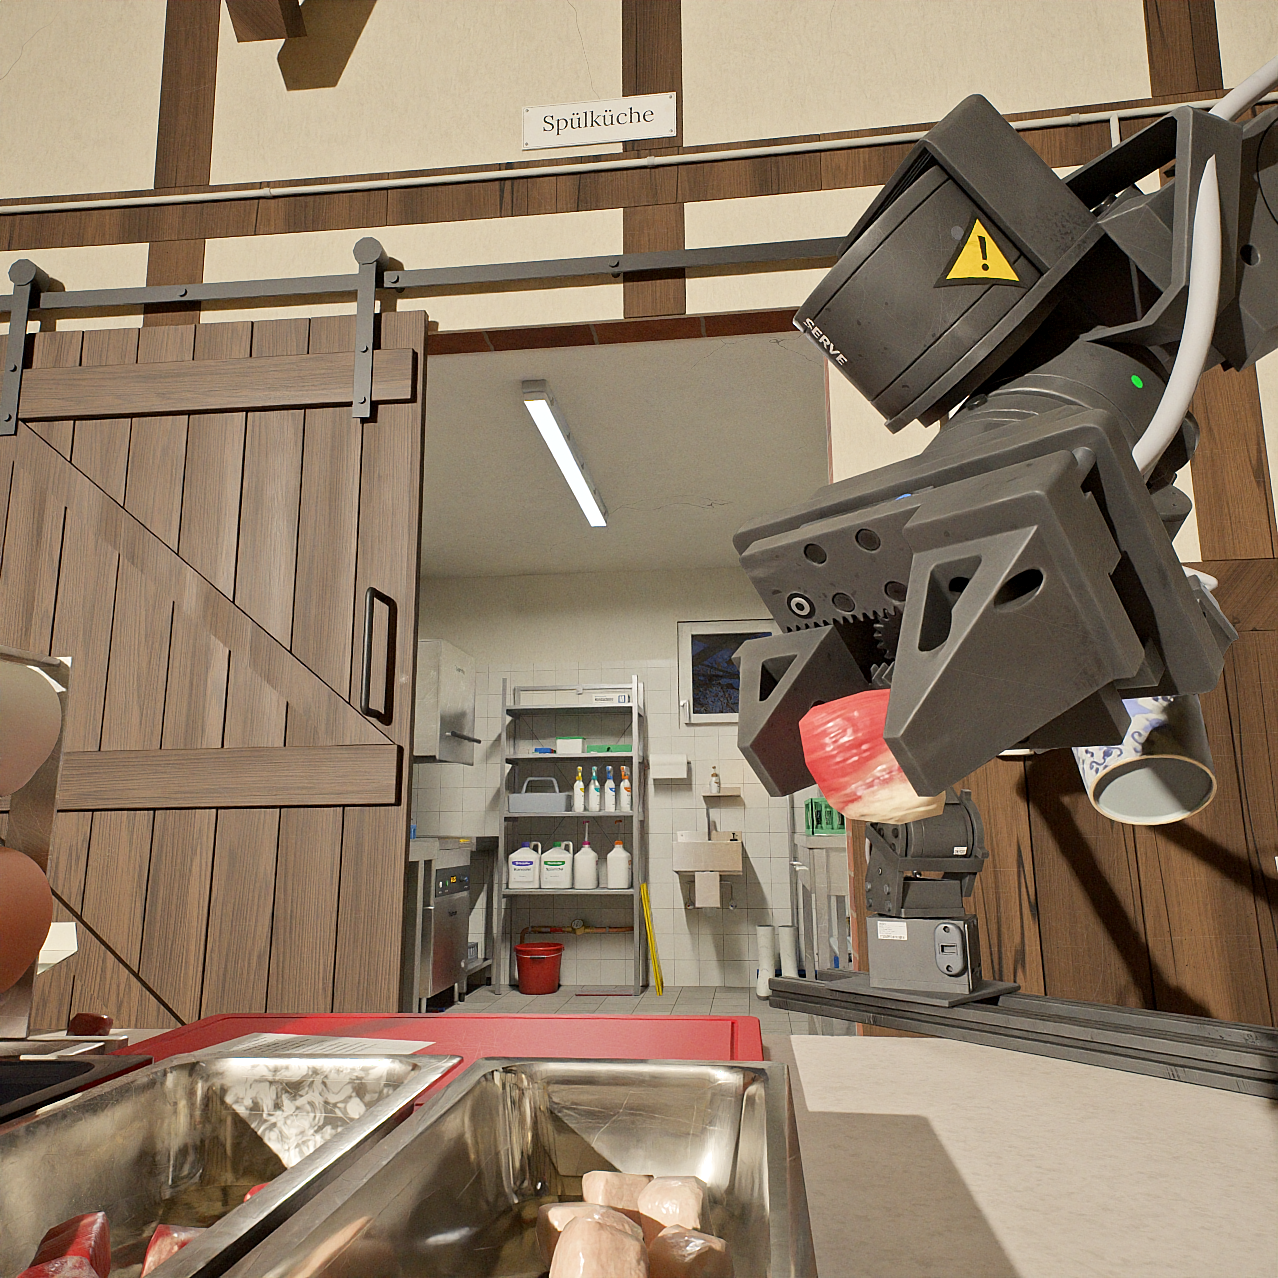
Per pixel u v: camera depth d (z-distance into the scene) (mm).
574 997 5353
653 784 5943
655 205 2147
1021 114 2083
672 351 3364
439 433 4042
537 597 6261
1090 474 198
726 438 4115
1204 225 247
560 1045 774
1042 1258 441
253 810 1954
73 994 1925
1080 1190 522
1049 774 1826
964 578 203
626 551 5777
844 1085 725
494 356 3391
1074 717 218
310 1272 309
